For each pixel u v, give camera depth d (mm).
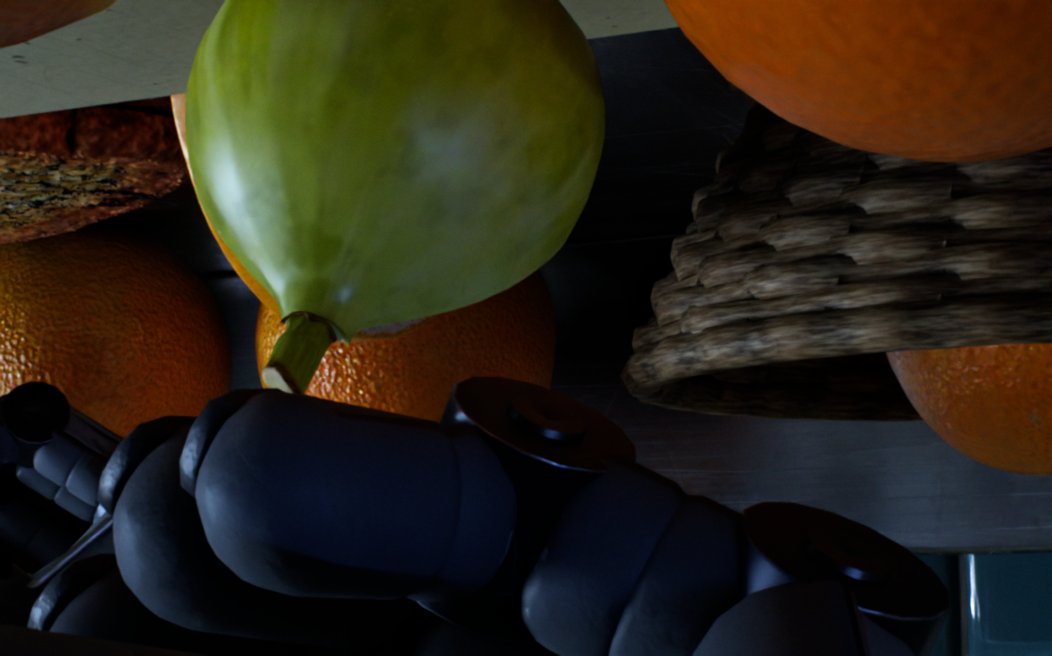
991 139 249
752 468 639
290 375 279
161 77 381
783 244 435
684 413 649
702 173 570
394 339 571
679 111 499
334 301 288
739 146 480
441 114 285
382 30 286
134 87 388
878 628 139
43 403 499
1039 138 250
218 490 139
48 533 528
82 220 559
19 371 601
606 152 542
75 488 499
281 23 290
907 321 408
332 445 139
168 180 518
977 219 412
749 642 135
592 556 144
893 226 424
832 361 557
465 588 146
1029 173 415
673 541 144
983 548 608
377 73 285
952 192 418
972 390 464
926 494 616
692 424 648
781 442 636
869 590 142
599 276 665
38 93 392
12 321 603
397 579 143
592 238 666
